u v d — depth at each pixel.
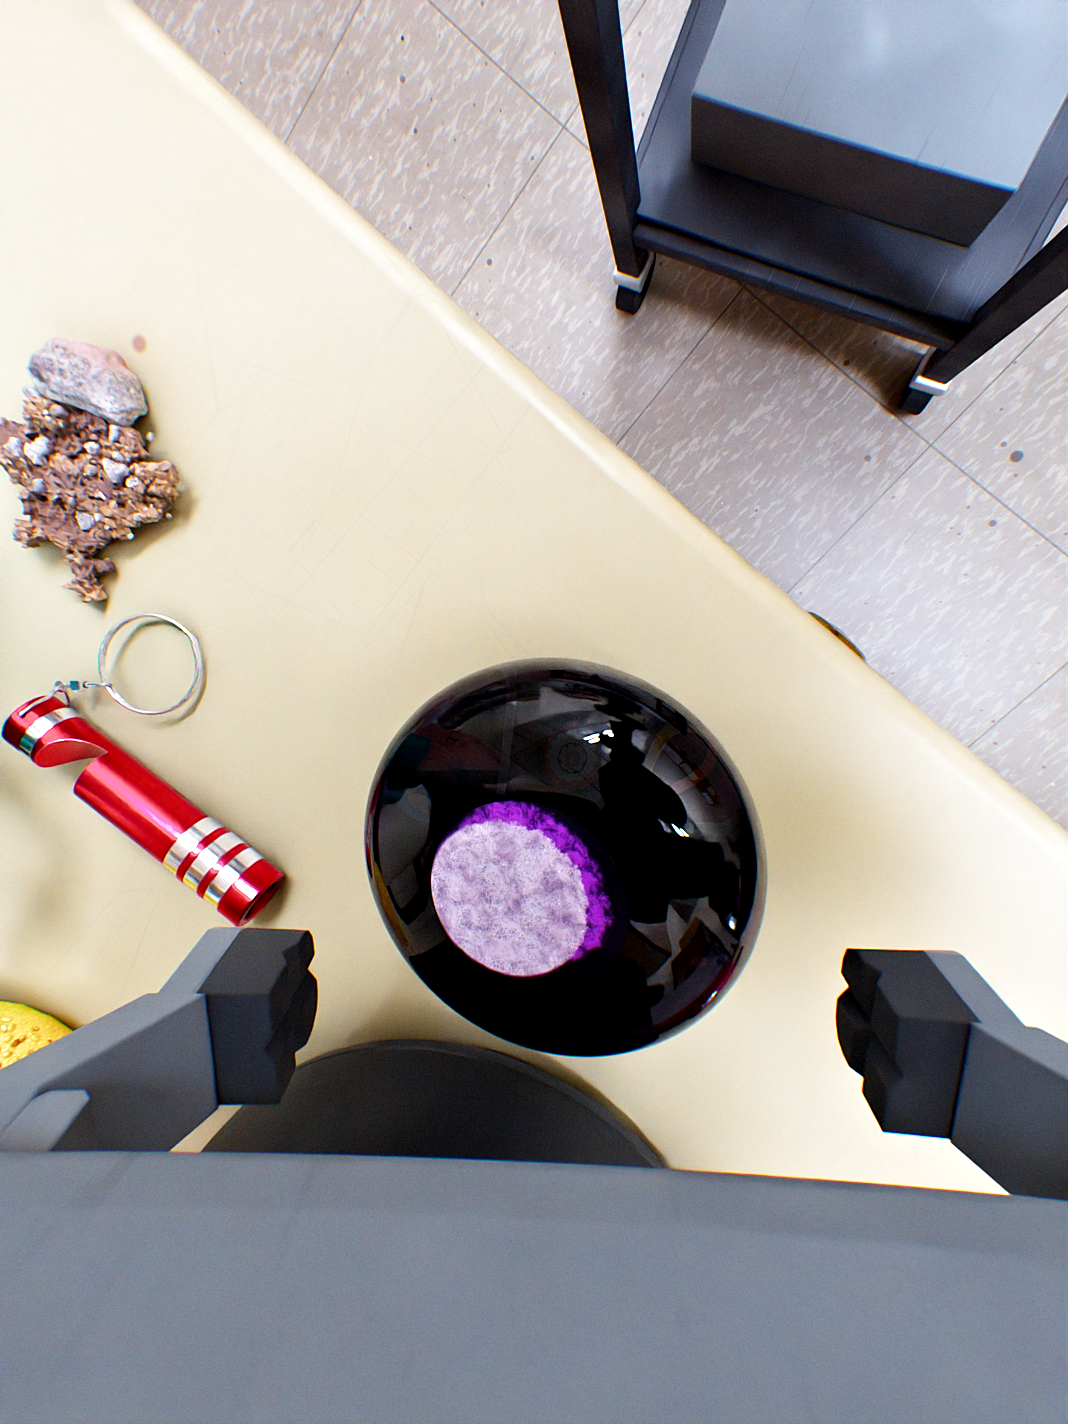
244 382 0.174
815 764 0.160
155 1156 0.066
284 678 0.184
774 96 0.651
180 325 0.175
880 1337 0.052
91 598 0.187
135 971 0.208
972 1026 0.094
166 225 0.172
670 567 0.160
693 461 1.008
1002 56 0.616
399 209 1.041
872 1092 0.103
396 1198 0.061
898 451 0.955
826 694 0.157
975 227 0.688
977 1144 0.096
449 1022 0.189
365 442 0.170
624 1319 0.053
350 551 0.175
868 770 0.158
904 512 0.964
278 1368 0.050
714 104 0.664
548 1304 0.054
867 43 0.632
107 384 0.169
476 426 0.164
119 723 0.197
